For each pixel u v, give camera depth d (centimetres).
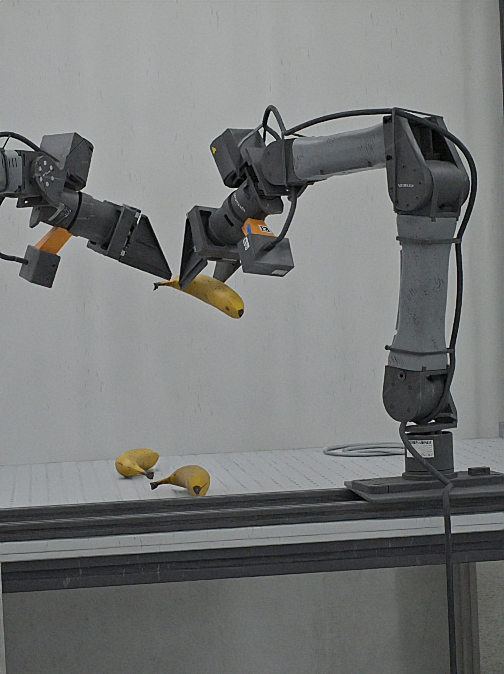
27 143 228.9
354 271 292.9
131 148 287.5
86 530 201.1
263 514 203.7
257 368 291.1
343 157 218.2
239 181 234.8
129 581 201.7
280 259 230.0
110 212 235.0
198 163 288.9
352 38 291.5
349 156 217.5
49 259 231.8
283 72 290.1
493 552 207.1
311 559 205.2
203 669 318.9
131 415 288.8
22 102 284.8
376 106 292.2
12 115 284.6
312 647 321.2
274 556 204.6
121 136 287.2
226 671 319.4
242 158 231.8
